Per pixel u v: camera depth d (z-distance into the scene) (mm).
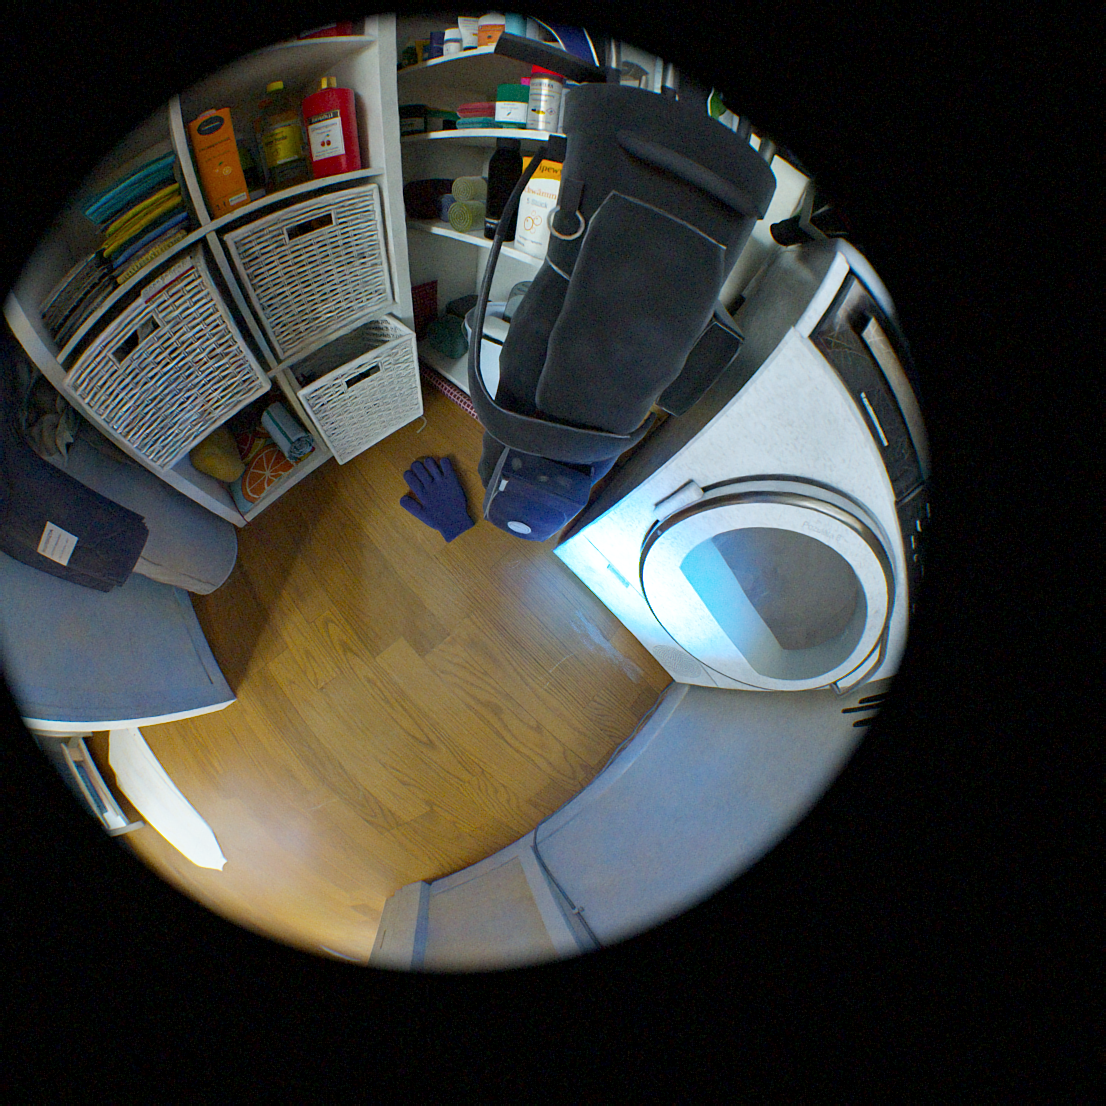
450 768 498
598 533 514
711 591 307
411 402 820
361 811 418
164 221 139
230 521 708
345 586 704
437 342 957
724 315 190
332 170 278
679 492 291
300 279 419
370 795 448
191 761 388
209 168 122
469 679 607
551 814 406
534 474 433
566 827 341
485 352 716
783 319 109
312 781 450
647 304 162
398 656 631
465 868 314
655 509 340
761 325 177
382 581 713
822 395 86
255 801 375
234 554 713
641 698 552
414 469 840
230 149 115
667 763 333
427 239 715
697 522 270
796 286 81
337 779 463
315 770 469
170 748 386
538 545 756
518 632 657
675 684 551
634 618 571
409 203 517
